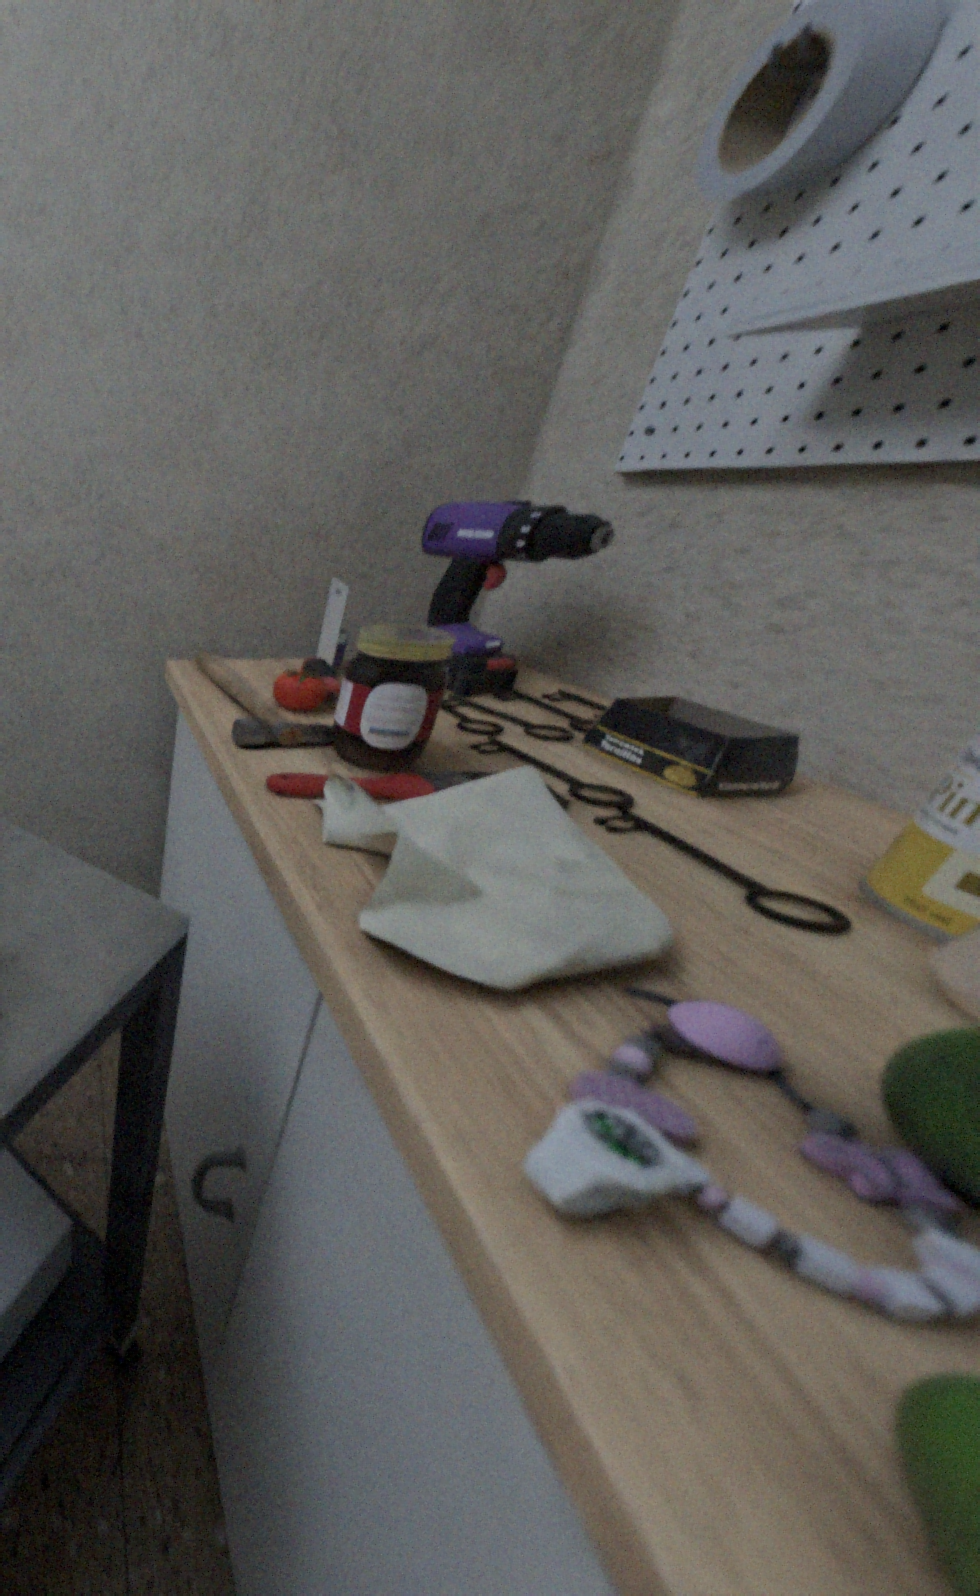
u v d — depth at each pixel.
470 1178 0.226
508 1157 0.232
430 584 0.864
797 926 0.334
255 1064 0.529
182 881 0.870
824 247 0.474
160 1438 0.725
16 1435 0.591
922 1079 0.210
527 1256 0.203
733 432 0.538
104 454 0.837
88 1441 0.726
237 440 0.810
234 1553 0.581
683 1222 0.210
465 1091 0.257
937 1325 0.182
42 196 0.719
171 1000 0.475
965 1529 0.130
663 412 0.601
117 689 0.994
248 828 0.481
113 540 0.888
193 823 0.797
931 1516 0.138
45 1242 0.659
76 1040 0.366
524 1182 0.224
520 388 0.748
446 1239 0.228
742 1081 0.256
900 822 0.426
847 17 0.422
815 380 0.479
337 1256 0.367
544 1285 0.195
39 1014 0.372
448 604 0.719
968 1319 0.183
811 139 0.448
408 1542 0.290
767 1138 0.234
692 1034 0.266
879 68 0.420
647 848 0.411
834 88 0.431
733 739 0.450
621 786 0.491
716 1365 0.176
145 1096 0.515
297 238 0.709
